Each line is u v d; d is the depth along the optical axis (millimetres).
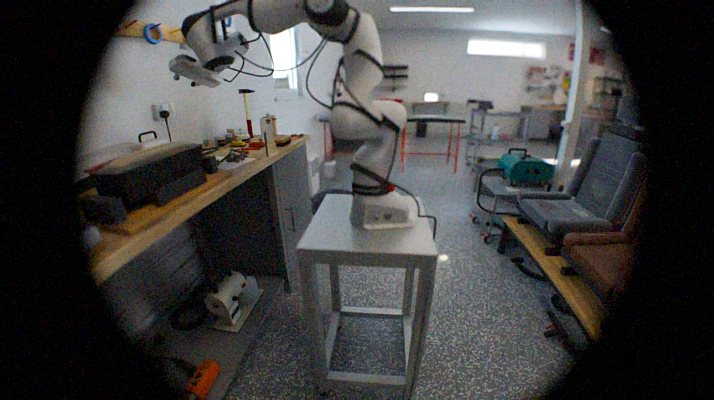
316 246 699
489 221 2073
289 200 1474
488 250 1907
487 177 2161
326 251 687
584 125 5697
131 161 563
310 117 3729
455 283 1584
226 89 1750
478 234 2130
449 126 6680
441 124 6685
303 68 3345
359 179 765
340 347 1175
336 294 1191
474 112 3609
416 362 824
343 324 1306
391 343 1193
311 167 2780
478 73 6150
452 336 1215
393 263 683
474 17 4759
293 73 3220
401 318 1212
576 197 1562
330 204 958
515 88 6156
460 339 1195
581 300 1005
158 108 1147
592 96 5935
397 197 804
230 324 1132
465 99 6402
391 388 891
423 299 716
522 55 5930
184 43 1305
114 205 499
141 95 1072
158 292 1184
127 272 1007
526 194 1623
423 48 6104
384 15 4865
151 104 1137
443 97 6449
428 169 3909
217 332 1099
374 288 1561
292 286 1543
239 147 1356
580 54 1563
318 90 4097
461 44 5968
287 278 1477
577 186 1552
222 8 669
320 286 1579
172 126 1287
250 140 1548
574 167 3981
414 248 687
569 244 1119
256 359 1095
